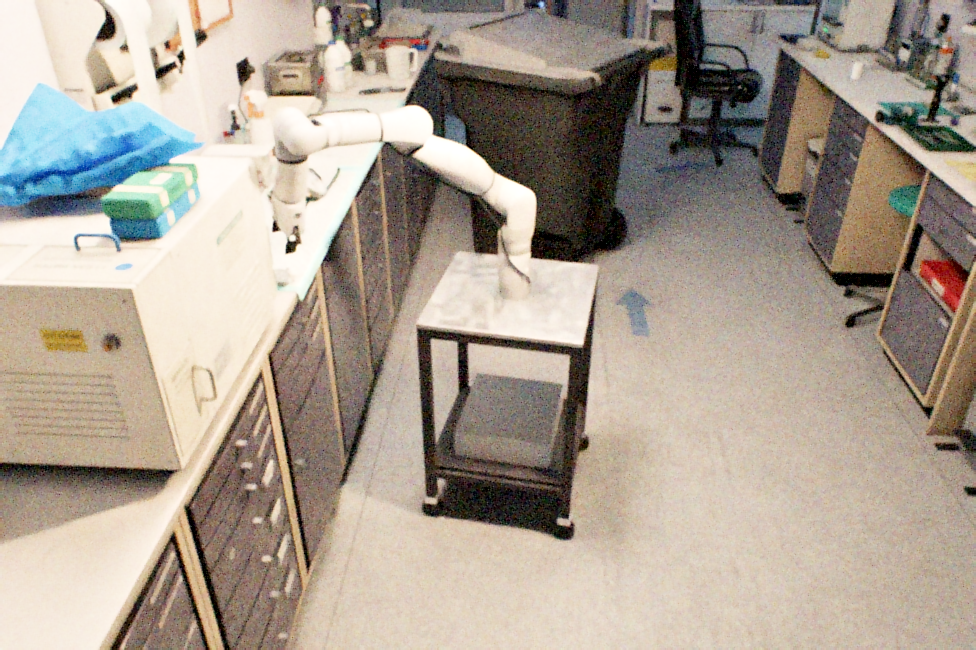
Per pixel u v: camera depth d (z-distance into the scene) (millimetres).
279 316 1870
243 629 1689
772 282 3901
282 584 1945
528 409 2496
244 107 3004
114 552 1239
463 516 2535
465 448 2432
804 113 4453
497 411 2488
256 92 2636
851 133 3629
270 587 1844
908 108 3141
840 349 3374
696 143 5532
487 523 2508
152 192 1292
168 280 1275
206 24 2554
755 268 4033
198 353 1400
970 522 2501
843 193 3705
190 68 2026
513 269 2197
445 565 2361
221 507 1534
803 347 3389
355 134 1696
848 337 3456
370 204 2865
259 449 1744
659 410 3011
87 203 1439
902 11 4339
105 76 1911
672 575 2324
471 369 3257
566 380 3186
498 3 5958
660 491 2630
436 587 2291
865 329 3513
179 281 1315
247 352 1647
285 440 1969
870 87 3652
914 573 2326
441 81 3616
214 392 1397
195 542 1458
